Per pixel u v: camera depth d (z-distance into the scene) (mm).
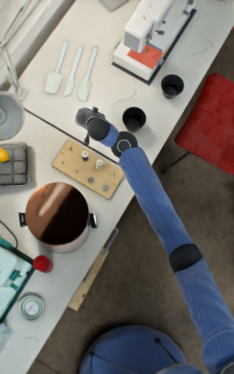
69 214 1599
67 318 2508
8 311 1794
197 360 2481
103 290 2550
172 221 1579
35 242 1861
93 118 1647
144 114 1924
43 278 1830
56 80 2007
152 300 2548
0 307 1725
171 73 2051
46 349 2464
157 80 2040
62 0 2017
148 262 2595
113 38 2079
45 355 2456
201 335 1306
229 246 2632
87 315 2516
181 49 2080
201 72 2059
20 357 1756
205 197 2691
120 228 2632
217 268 2601
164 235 1583
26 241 1861
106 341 2326
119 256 2596
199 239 2635
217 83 2344
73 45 2063
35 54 2194
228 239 2641
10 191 1904
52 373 2435
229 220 2666
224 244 2634
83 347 2475
